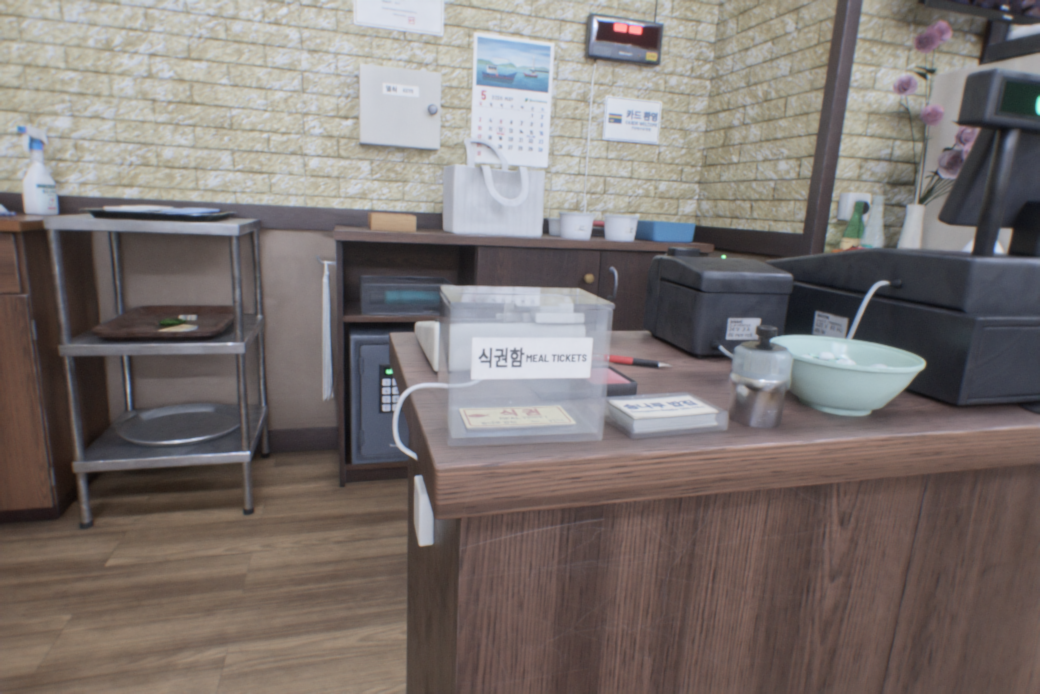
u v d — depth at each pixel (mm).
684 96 2441
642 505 547
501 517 510
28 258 1570
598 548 544
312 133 2095
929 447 601
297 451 2313
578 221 2086
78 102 1892
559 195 2387
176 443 1799
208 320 1938
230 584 1508
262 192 2095
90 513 1726
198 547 1657
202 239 2072
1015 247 772
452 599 544
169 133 1977
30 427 1626
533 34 2225
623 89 2365
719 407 641
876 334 772
